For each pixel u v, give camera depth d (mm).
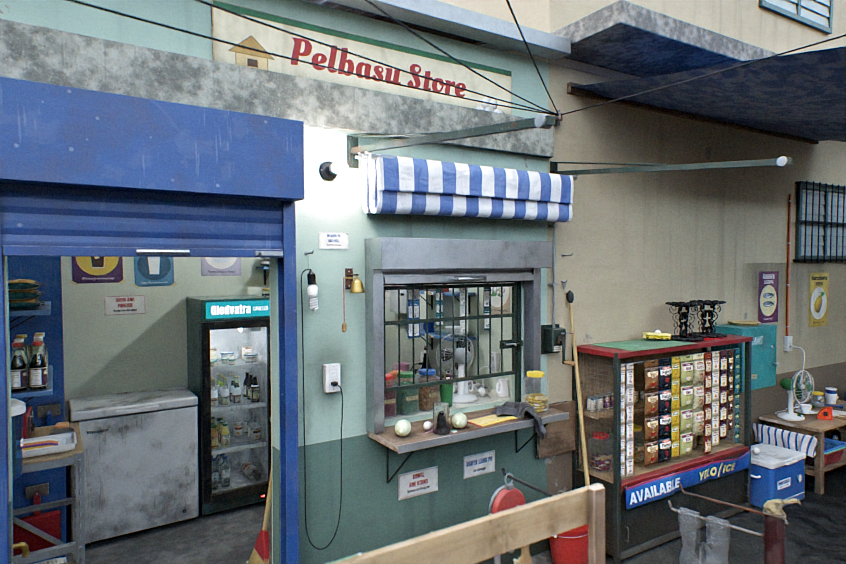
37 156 1899
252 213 2397
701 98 3087
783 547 2008
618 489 3292
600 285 3670
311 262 2621
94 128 1981
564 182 3194
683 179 4097
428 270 2880
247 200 2386
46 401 3134
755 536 3688
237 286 4516
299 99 2518
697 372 3705
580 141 3533
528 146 3241
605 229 3680
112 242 2130
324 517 2694
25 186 1990
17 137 1871
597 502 1464
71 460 2557
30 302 2446
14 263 3042
